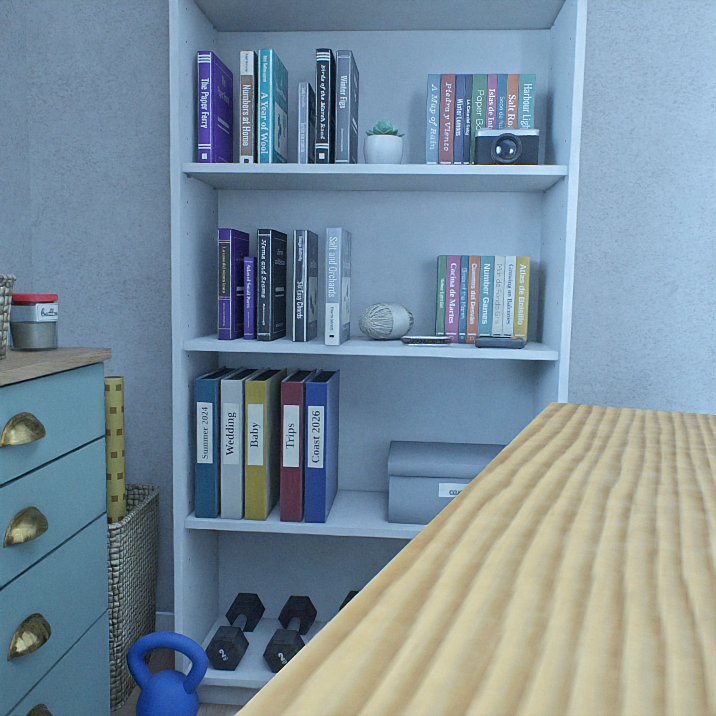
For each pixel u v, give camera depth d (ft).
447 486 4.912
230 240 4.896
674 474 1.834
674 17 5.254
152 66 5.594
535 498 1.607
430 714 0.794
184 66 4.715
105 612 4.414
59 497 3.785
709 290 5.435
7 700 3.343
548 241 5.117
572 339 5.555
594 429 2.395
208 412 4.919
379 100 5.420
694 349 5.490
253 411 4.893
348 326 5.149
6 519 3.293
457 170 4.567
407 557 1.249
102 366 4.264
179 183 4.682
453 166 4.567
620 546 1.319
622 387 5.563
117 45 5.598
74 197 5.752
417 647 0.940
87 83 5.648
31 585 3.528
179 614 4.995
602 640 0.967
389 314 5.122
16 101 5.544
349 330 5.213
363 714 0.792
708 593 1.122
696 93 5.296
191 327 5.014
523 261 4.988
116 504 5.236
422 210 5.480
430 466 4.894
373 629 0.987
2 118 5.365
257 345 4.790
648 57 5.297
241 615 5.609
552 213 4.994
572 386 5.593
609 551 1.293
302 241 4.885
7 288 3.536
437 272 5.291
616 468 1.885
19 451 3.387
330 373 5.469
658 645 0.956
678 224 5.403
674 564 1.237
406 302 5.563
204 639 5.551
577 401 5.602
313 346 4.761
